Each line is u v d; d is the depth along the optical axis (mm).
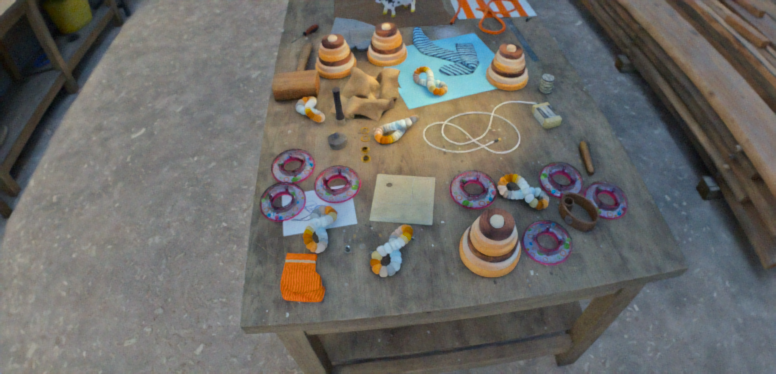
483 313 1066
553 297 924
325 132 1259
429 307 897
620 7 2768
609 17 2935
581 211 1049
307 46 1530
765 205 1678
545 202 1041
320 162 1181
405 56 1479
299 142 1235
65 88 2814
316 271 960
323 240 991
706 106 2052
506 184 1114
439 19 1686
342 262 974
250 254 991
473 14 1715
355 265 969
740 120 1851
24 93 2537
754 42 2393
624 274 926
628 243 981
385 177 1135
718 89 2018
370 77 1302
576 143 1209
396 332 1442
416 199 1085
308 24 1694
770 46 2431
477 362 1383
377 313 891
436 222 1041
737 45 2448
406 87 1387
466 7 1757
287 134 1259
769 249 1668
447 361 1386
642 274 923
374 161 1178
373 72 1451
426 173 1145
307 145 1226
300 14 1757
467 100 1341
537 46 1552
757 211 1816
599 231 1007
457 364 1378
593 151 1187
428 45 1535
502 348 1408
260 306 903
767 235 1719
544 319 1451
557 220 1034
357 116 1302
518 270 948
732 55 2514
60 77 2684
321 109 1329
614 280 918
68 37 3046
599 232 1006
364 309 898
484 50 1528
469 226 1031
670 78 2346
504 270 928
